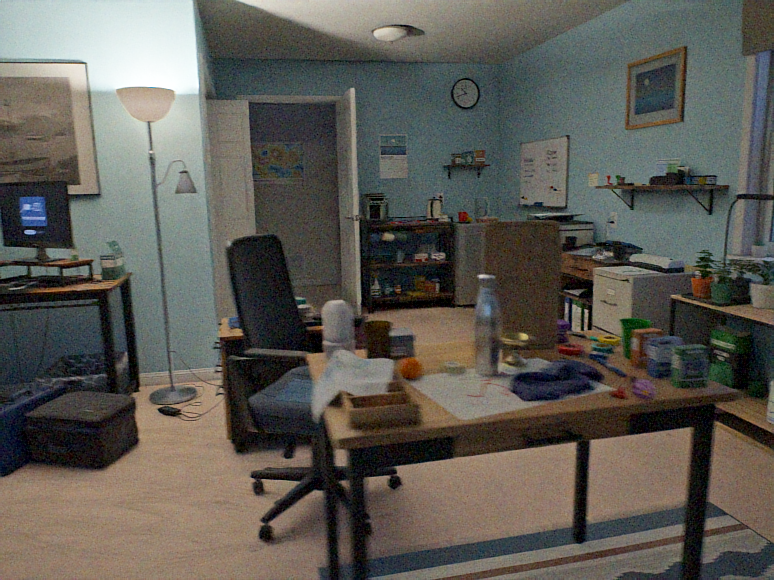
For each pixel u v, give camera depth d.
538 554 1.979
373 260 5.873
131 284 3.671
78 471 2.646
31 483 2.541
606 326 3.459
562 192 4.994
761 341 3.102
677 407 1.339
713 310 2.889
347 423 1.240
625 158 4.146
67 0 3.329
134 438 2.879
